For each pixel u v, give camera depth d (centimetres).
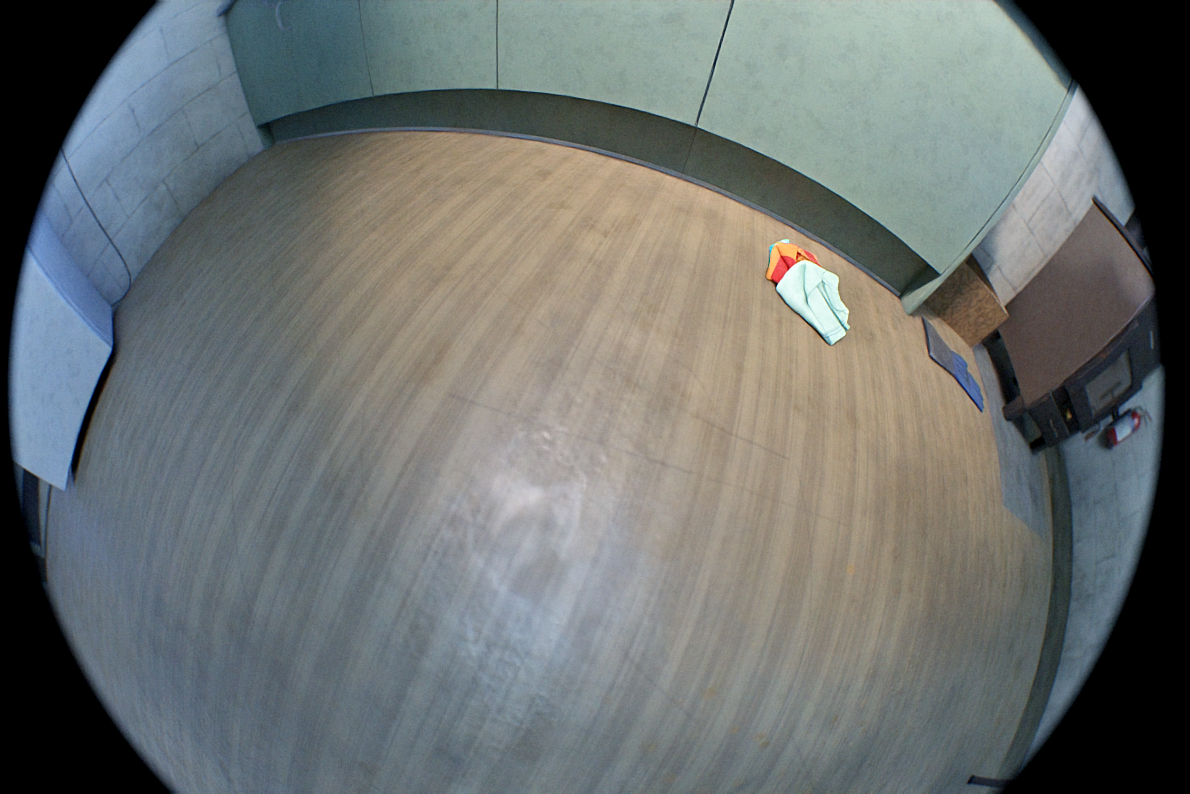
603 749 19.9
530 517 30.9
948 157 24.7
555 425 35.6
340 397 34.0
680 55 37.4
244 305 38.7
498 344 39.5
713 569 29.9
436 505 30.3
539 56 44.4
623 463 34.4
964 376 49.0
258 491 26.7
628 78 44.8
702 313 45.4
